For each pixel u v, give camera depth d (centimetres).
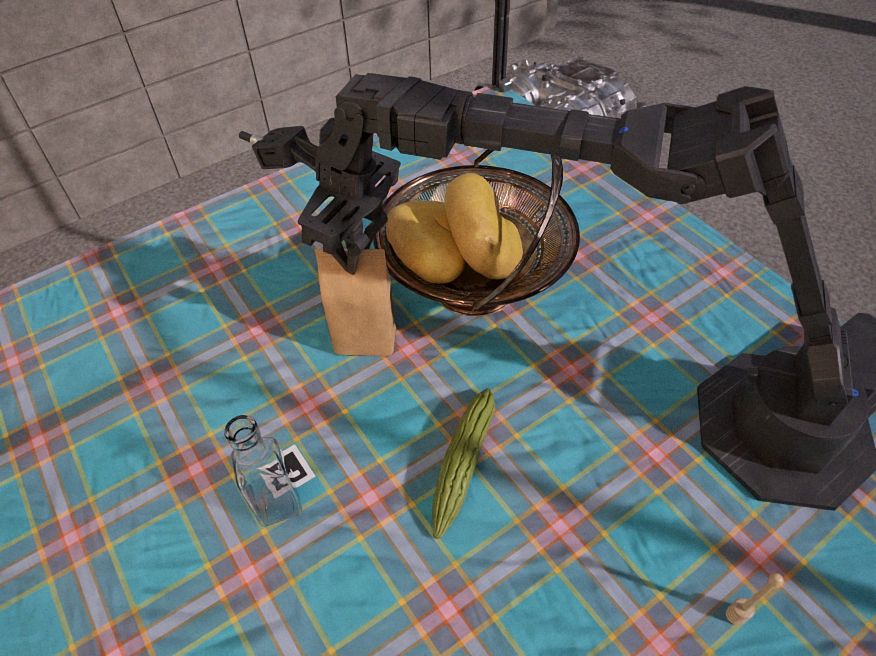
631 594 65.8
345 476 74.8
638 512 71.4
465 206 76.3
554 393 81.5
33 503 73.1
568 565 67.9
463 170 93.3
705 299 90.8
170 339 88.1
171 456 76.8
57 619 64.9
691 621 63.9
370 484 74.2
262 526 71.2
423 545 69.6
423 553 69.0
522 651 62.6
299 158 66.2
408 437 77.9
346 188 66.3
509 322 88.8
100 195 238.6
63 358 86.4
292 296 92.6
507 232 78.8
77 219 239.4
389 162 72.1
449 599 65.9
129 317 90.8
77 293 93.9
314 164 66.5
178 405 81.3
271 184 108.7
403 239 79.6
